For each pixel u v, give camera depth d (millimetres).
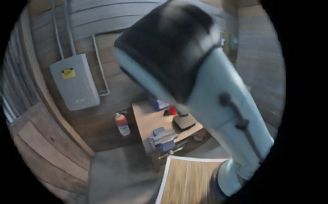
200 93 59
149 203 493
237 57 1354
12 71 301
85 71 658
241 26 1026
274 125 620
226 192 103
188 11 52
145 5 669
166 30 51
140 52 51
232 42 1069
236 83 53
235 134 56
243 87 54
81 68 639
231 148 66
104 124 1018
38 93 553
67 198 298
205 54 57
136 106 938
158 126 643
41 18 412
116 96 929
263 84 885
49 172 333
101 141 1118
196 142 937
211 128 72
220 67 54
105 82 819
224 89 53
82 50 672
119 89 911
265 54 750
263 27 626
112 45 738
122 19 673
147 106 911
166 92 60
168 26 51
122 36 63
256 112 51
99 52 727
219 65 54
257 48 872
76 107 737
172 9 55
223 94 53
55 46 569
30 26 387
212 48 59
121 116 920
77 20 558
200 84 57
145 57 50
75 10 514
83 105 753
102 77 817
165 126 631
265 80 838
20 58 357
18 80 356
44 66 584
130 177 809
